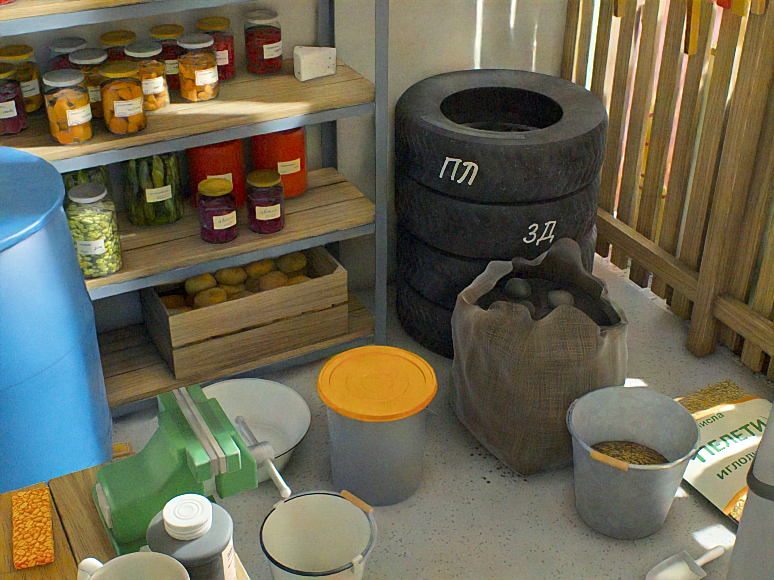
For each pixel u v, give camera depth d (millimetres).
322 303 2863
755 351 2905
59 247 1804
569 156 2660
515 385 2466
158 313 2755
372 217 2792
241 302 2736
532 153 2615
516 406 2503
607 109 3455
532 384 2457
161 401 1246
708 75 2879
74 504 1275
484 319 2478
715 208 2825
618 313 2537
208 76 2510
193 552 1071
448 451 2678
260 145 2781
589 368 2450
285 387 2718
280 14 2769
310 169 3041
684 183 3010
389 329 3150
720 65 2765
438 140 2666
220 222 2601
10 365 1743
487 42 3120
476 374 2551
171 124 2432
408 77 3049
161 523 1104
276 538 2226
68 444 1904
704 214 2958
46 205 1760
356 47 2922
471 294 2628
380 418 2330
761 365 2918
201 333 2723
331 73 2709
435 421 2780
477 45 3109
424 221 2822
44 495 1267
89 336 1915
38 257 1743
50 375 1809
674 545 2403
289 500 2229
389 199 3226
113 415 2696
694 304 2996
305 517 2263
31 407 1802
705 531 2442
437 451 2677
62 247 1816
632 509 2346
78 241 2443
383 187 2750
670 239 3115
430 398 2394
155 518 1114
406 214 2892
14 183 1830
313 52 2660
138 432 2732
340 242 3216
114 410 2690
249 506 2502
